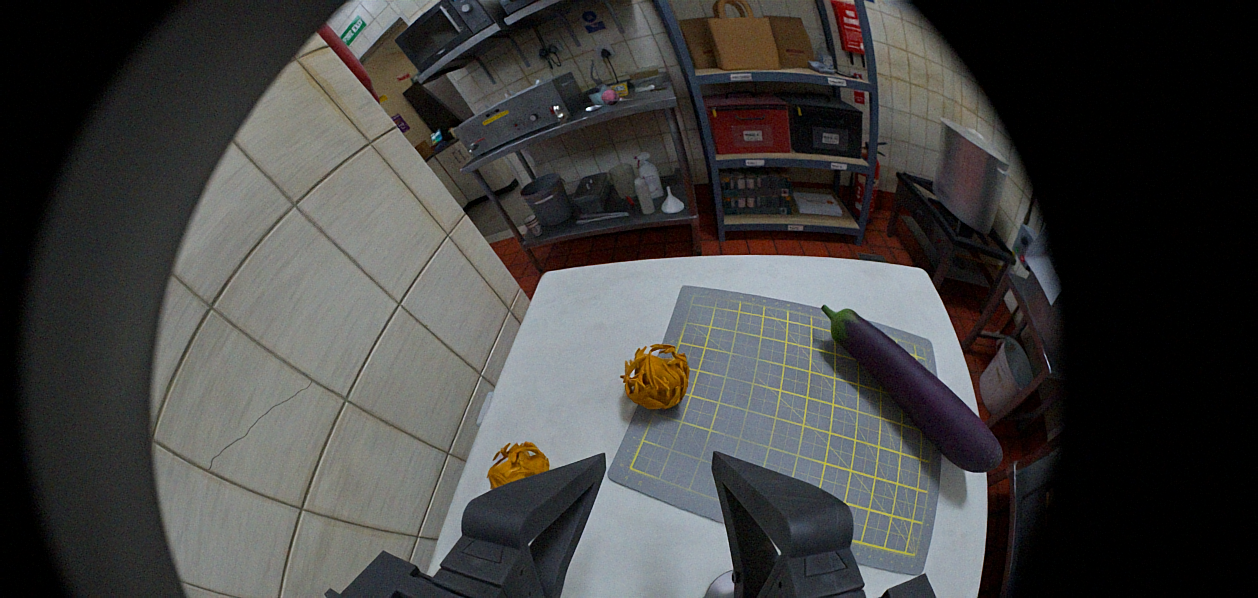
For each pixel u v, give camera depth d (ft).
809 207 3.280
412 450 1.353
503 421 1.033
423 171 1.258
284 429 0.830
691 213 3.856
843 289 0.641
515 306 2.011
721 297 0.865
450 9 1.902
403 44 2.437
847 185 2.989
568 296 1.217
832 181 3.153
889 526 0.306
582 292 1.191
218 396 0.609
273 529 0.737
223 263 0.579
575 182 5.855
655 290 1.022
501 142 3.788
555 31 2.795
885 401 0.440
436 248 1.410
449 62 2.997
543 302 1.269
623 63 3.118
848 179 2.871
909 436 0.357
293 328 0.854
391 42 5.907
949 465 0.232
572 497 0.329
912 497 0.290
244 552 0.607
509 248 7.625
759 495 0.214
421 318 1.375
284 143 0.639
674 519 0.630
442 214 1.411
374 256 1.121
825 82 1.247
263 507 0.720
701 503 0.611
